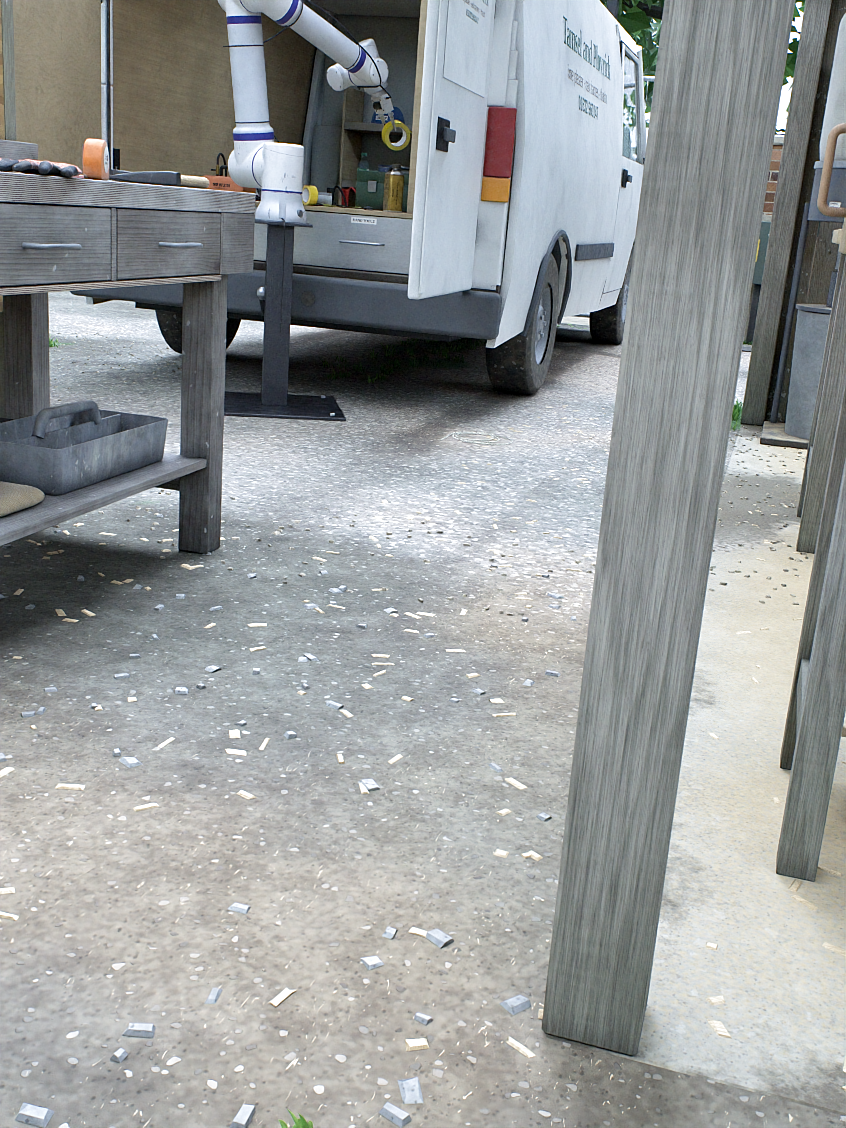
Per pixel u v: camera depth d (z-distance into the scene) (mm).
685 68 1008
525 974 1378
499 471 4054
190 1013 1270
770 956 1448
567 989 1253
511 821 1720
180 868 1537
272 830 1646
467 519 3388
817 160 5183
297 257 5094
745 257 1030
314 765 1843
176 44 5740
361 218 4975
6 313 2858
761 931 1498
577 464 4270
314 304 4962
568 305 6311
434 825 1692
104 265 2213
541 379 5876
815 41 4988
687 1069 1244
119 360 5918
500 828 1698
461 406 5343
